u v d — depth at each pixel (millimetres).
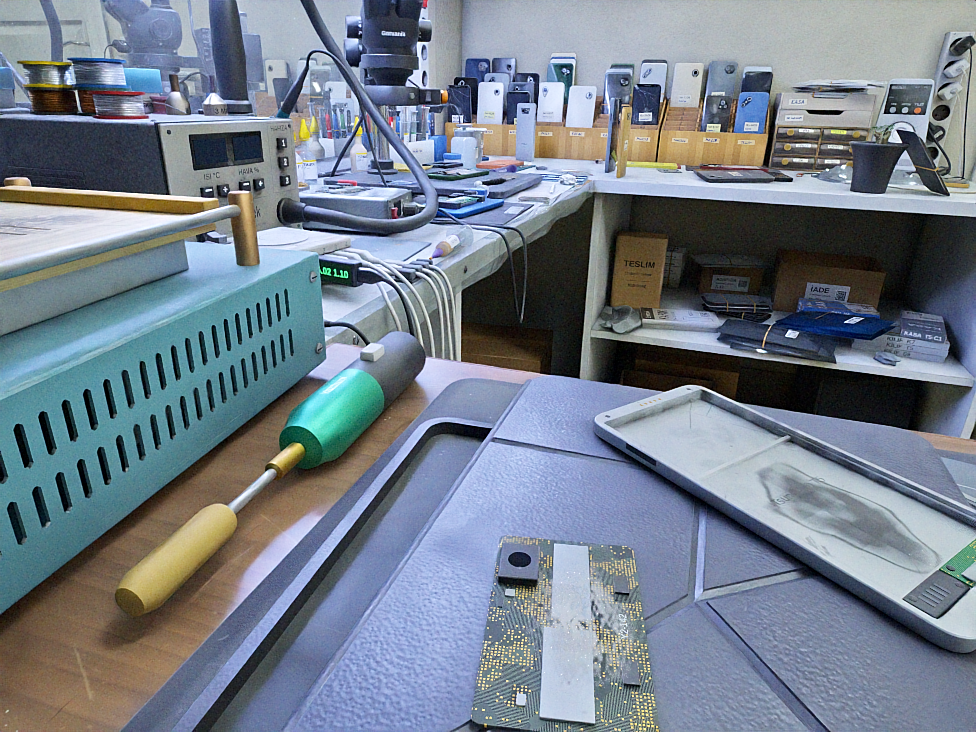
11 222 291
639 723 150
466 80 1902
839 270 1615
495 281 2165
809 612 185
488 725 148
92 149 588
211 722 168
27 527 205
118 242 253
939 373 1327
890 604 182
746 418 291
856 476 250
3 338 234
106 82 648
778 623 181
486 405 355
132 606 197
